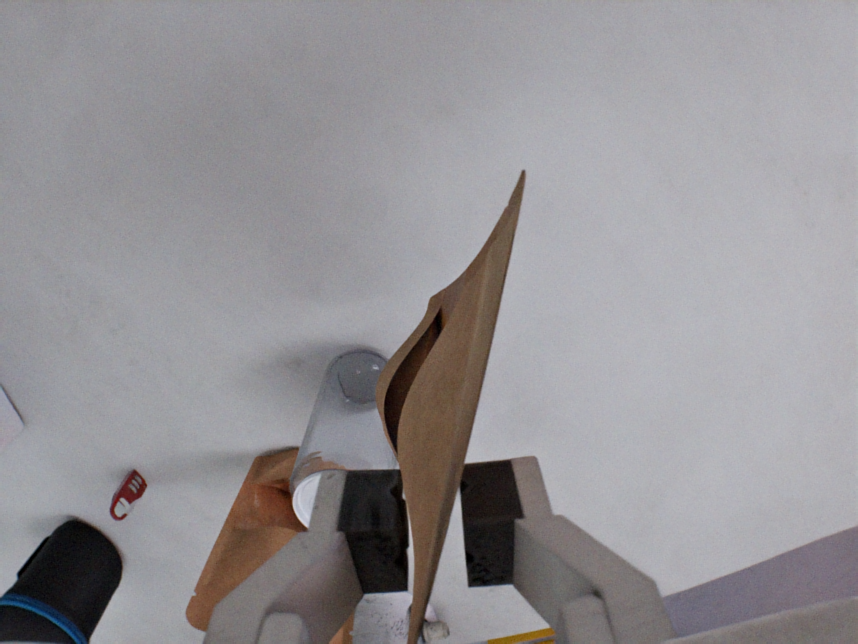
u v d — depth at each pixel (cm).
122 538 52.8
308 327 41.5
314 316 41.1
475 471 8.8
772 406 45.4
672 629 5.2
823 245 38.5
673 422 45.7
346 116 35.0
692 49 32.4
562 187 37.1
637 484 48.8
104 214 37.3
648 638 5.2
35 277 39.4
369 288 40.2
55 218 37.2
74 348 42.3
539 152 36.0
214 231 38.2
